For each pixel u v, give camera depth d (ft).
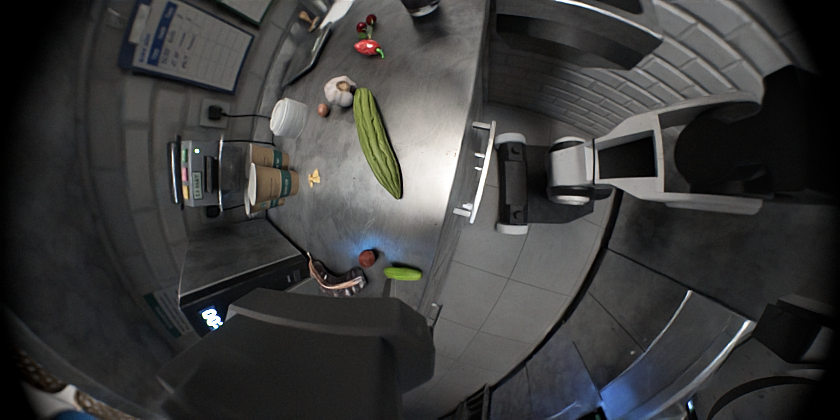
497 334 3.546
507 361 3.542
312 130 0.801
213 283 0.363
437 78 0.475
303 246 1.041
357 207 0.734
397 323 0.166
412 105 0.540
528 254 2.977
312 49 0.628
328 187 0.799
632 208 1.274
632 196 1.276
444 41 0.410
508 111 2.546
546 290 2.886
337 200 0.784
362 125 0.507
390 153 0.551
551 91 1.498
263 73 0.673
